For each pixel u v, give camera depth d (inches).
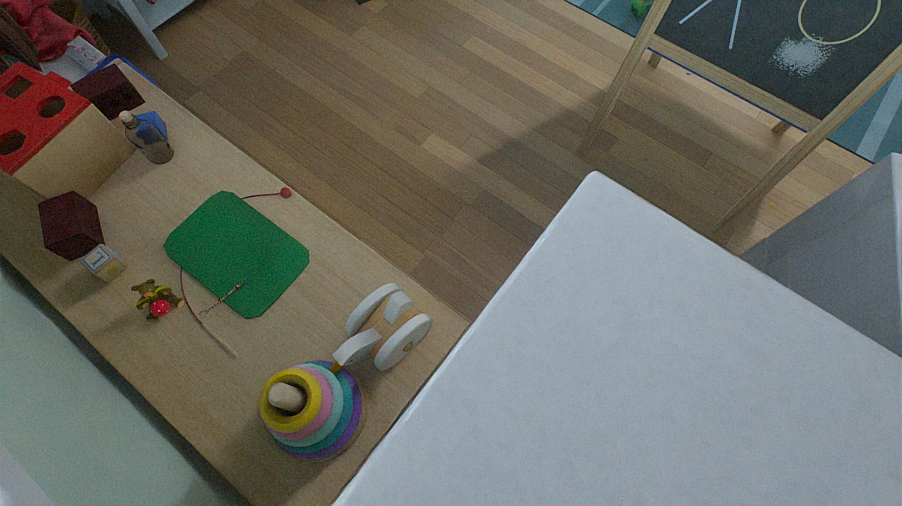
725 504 5.47
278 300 26.69
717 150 71.58
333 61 77.40
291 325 26.13
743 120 73.90
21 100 26.18
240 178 29.80
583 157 70.71
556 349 6.15
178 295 26.71
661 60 78.56
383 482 5.50
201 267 27.23
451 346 25.84
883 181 35.49
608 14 82.32
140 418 24.09
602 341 6.20
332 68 76.81
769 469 5.62
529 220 66.40
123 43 78.28
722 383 6.01
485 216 66.54
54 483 14.78
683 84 76.59
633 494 5.49
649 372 6.05
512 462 5.61
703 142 72.12
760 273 6.63
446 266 63.48
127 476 18.33
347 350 21.86
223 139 30.94
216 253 27.58
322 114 73.13
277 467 23.32
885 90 76.49
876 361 6.15
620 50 79.30
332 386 21.27
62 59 45.14
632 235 6.81
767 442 5.74
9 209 28.69
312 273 27.36
